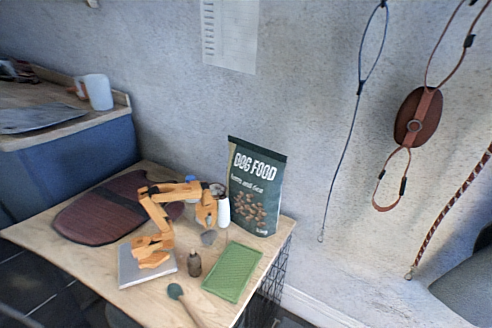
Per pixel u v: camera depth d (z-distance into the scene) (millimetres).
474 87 605
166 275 797
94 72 1249
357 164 822
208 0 808
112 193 1054
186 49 934
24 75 1302
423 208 787
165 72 1033
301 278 1214
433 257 845
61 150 1007
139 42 1026
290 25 730
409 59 635
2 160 1000
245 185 858
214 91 960
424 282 904
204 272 812
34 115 1007
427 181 745
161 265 808
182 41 927
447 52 598
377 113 726
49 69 1416
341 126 791
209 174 1190
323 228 921
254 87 872
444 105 644
